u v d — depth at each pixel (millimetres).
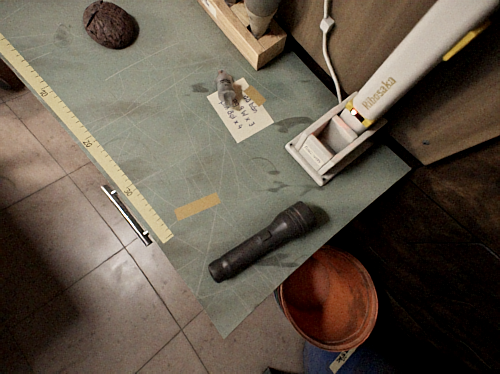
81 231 1111
